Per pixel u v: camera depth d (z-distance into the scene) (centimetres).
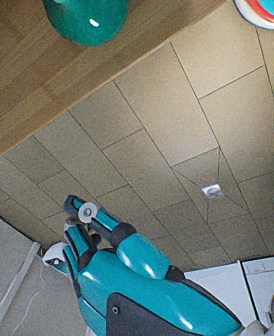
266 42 83.1
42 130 120.0
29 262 182.2
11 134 25.9
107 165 130.2
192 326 7.1
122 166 129.4
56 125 117.0
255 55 86.1
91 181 140.0
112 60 19.5
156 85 97.9
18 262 176.0
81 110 109.8
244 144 111.1
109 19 13.5
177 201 142.3
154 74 95.1
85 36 14.1
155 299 7.8
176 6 16.5
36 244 194.0
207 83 94.8
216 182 128.7
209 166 122.1
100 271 9.0
